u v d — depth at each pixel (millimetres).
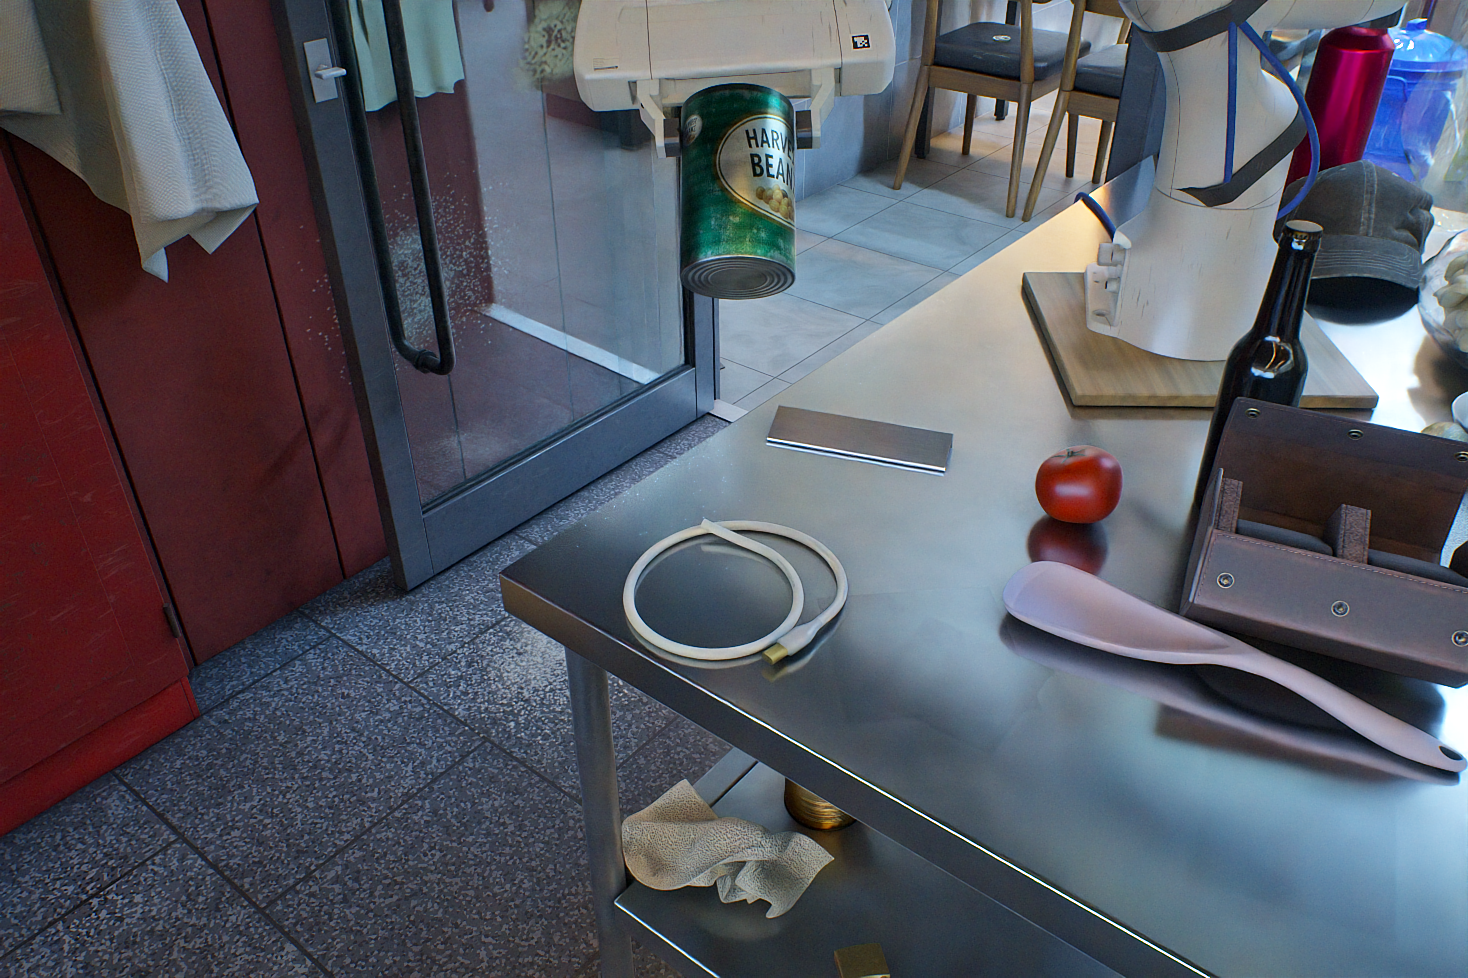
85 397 1528
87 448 1555
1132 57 1576
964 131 4108
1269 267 1079
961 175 3979
